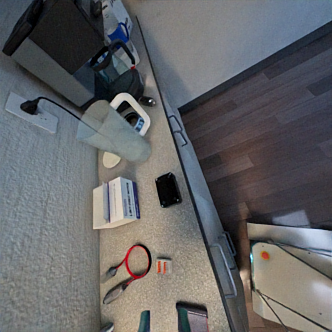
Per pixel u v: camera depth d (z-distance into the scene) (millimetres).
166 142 452
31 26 334
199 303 289
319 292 658
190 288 304
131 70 602
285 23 1063
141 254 376
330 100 1047
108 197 391
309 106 1094
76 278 362
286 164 1046
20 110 386
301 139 1052
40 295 293
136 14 845
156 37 963
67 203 411
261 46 1170
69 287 342
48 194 375
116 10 703
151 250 367
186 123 1559
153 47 1009
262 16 993
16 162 339
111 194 390
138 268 368
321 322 669
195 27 963
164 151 445
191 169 696
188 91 1390
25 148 367
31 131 396
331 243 729
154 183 425
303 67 1199
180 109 1565
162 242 361
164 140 458
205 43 1060
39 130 417
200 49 1088
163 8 849
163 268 318
